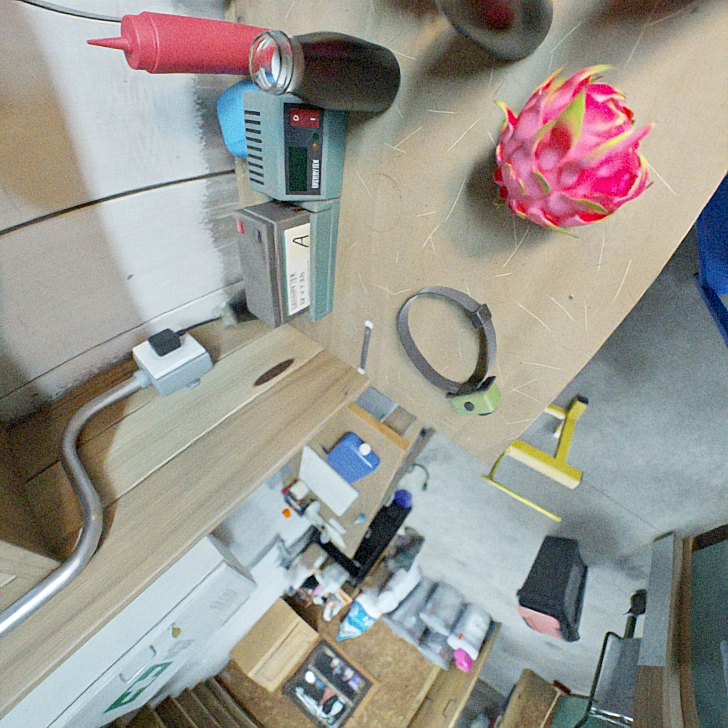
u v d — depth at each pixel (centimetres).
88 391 42.0
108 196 33.5
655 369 91.2
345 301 45.5
